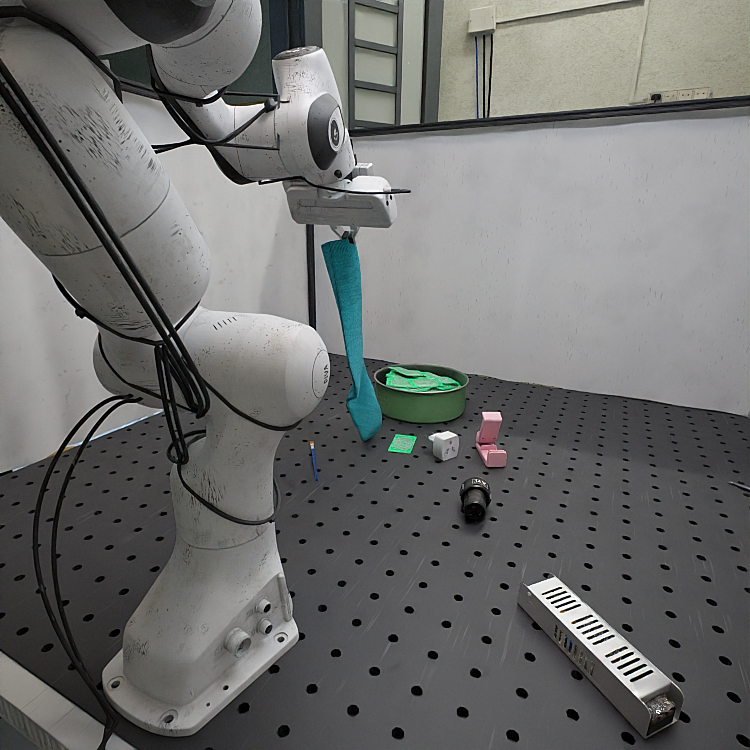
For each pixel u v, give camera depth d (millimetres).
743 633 583
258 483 510
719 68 1871
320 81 647
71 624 585
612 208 1271
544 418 1225
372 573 676
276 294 1607
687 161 1175
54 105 261
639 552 726
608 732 467
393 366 1361
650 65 1964
